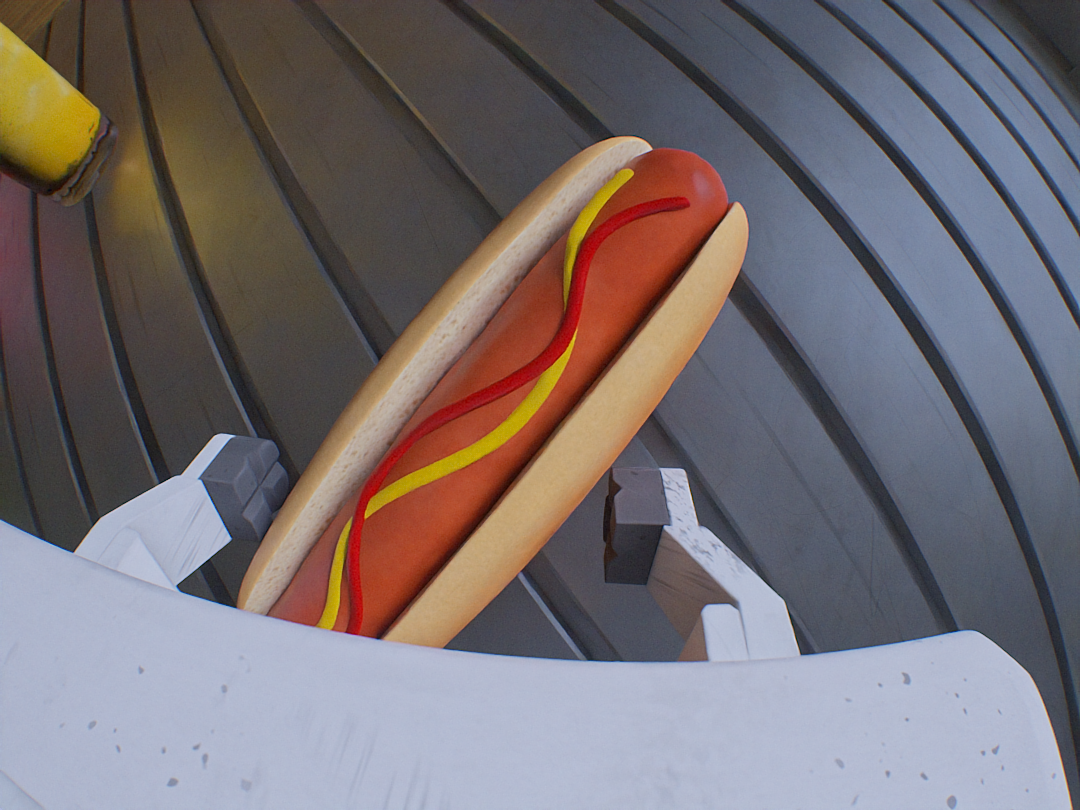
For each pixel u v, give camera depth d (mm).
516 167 164
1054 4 197
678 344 85
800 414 149
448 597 83
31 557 51
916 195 157
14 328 174
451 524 85
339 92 175
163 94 185
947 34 169
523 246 89
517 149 165
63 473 160
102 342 167
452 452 83
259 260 165
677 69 168
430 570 87
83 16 230
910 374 148
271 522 98
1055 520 136
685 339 86
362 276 162
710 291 84
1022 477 140
